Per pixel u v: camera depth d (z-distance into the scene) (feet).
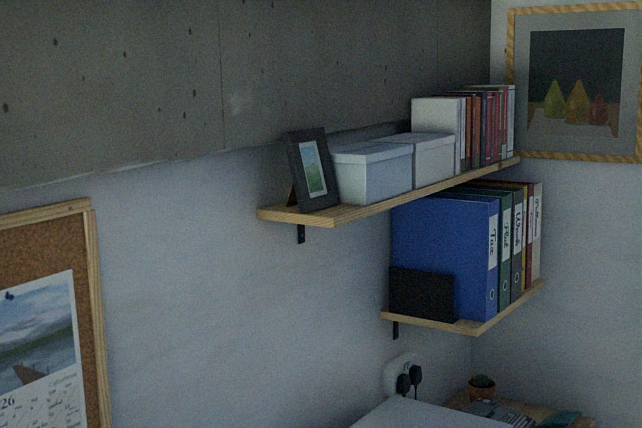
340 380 6.778
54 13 3.895
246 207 5.512
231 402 5.579
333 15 5.884
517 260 7.345
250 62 5.148
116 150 4.293
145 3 4.368
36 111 3.861
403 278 7.027
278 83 5.412
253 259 5.632
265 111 5.324
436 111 6.827
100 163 4.212
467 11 7.793
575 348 8.409
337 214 5.344
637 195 7.777
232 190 5.371
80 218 4.301
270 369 5.926
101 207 4.455
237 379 5.610
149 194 4.746
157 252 4.845
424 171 6.304
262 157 5.607
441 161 6.543
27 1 3.768
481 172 7.209
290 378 6.154
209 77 4.842
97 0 4.100
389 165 5.826
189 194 5.029
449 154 6.657
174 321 5.026
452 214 6.837
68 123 4.021
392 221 7.188
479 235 6.730
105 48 4.170
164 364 4.989
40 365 4.176
